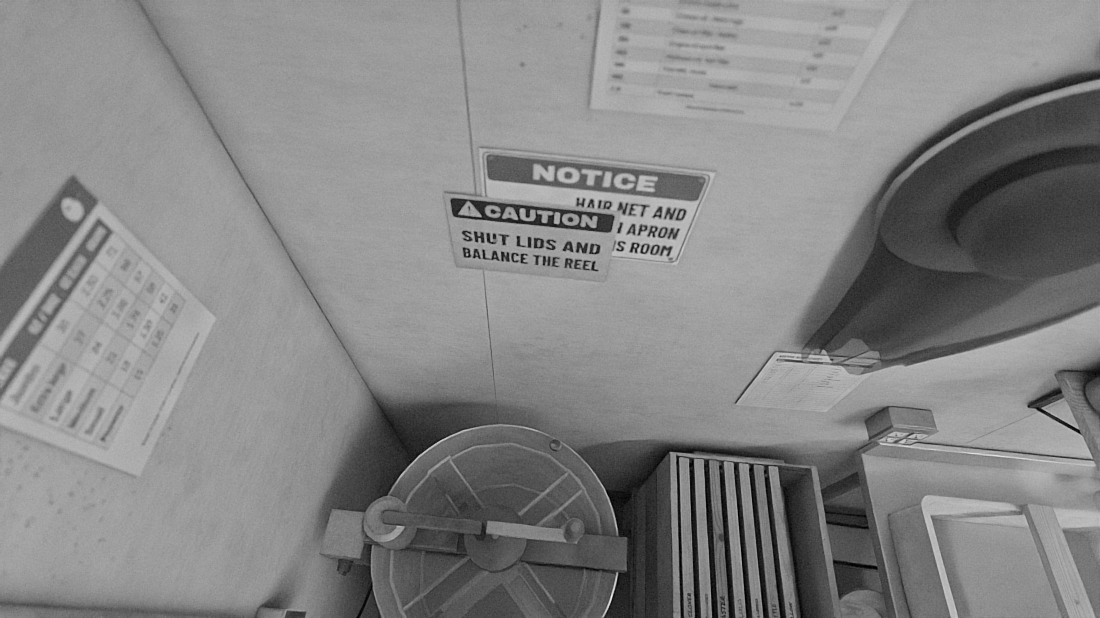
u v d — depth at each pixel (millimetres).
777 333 996
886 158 636
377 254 900
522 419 1510
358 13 544
